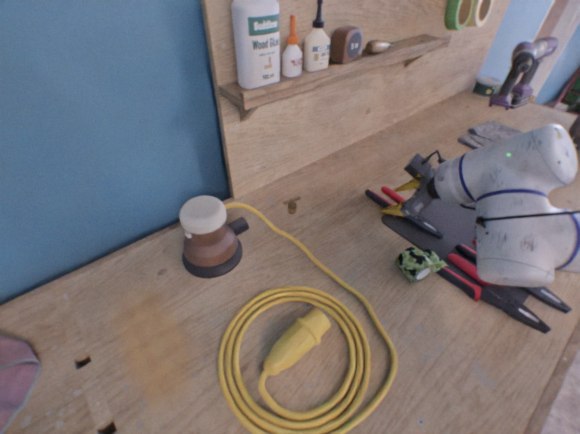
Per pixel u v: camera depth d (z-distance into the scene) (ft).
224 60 1.820
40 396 1.443
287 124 2.459
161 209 2.401
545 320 1.803
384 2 2.440
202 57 1.976
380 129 3.490
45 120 1.612
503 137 3.252
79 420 1.377
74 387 1.475
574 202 2.631
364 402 1.461
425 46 2.646
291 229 2.299
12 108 1.500
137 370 1.537
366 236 2.267
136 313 1.763
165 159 2.192
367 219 2.403
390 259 2.112
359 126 3.169
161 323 1.725
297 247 2.169
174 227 2.281
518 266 1.439
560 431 3.780
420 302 1.869
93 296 1.839
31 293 1.842
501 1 3.760
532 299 1.906
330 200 2.562
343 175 2.833
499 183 1.596
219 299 1.847
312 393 1.483
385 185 2.737
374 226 2.347
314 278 1.978
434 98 3.984
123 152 1.969
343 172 2.869
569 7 7.643
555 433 3.763
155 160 2.145
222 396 1.463
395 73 3.082
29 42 1.416
